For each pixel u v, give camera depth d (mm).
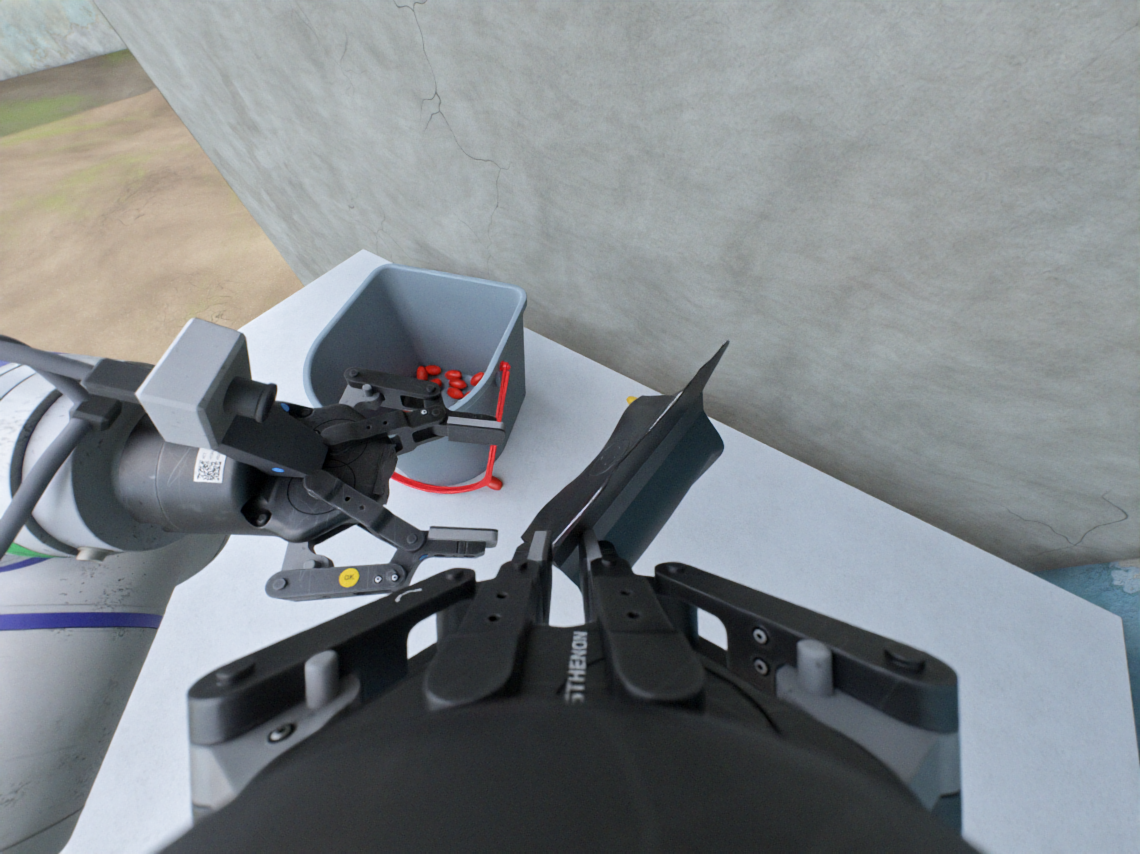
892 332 595
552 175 722
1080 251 423
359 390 224
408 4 632
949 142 417
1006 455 641
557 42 554
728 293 702
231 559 638
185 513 160
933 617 586
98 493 150
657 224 678
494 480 687
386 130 876
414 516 676
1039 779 486
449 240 1056
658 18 474
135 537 168
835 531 658
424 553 185
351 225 1302
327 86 877
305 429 179
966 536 818
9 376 144
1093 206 395
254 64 963
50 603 203
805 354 707
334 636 71
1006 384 562
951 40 368
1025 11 336
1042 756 498
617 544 178
